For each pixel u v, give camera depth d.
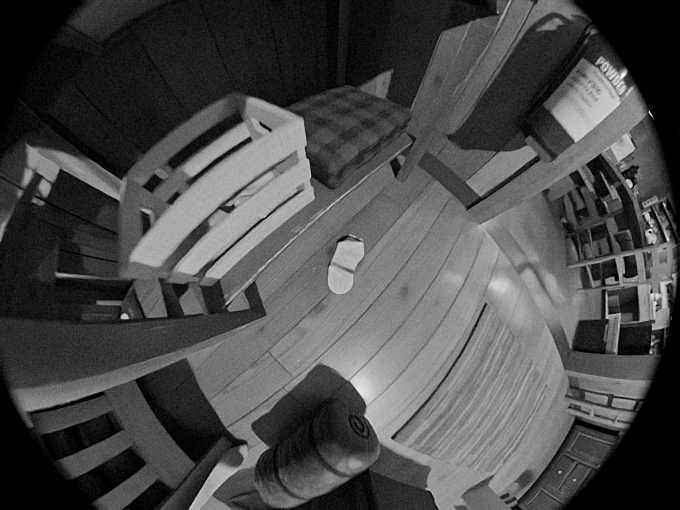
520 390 0.295
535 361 0.332
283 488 0.138
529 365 0.326
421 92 0.368
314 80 0.438
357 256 0.511
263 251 0.317
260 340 0.438
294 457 0.202
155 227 0.119
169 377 0.365
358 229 0.546
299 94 0.459
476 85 0.220
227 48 0.183
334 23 0.205
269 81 0.345
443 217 0.564
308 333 0.448
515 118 0.198
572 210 0.668
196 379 0.378
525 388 0.291
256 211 0.242
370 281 0.494
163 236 0.133
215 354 0.415
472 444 0.245
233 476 0.225
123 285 0.361
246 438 0.314
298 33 0.239
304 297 0.481
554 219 0.596
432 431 0.308
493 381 0.343
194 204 0.144
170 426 0.278
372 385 0.393
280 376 0.403
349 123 0.301
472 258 0.511
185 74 0.172
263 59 0.268
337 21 0.196
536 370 0.306
